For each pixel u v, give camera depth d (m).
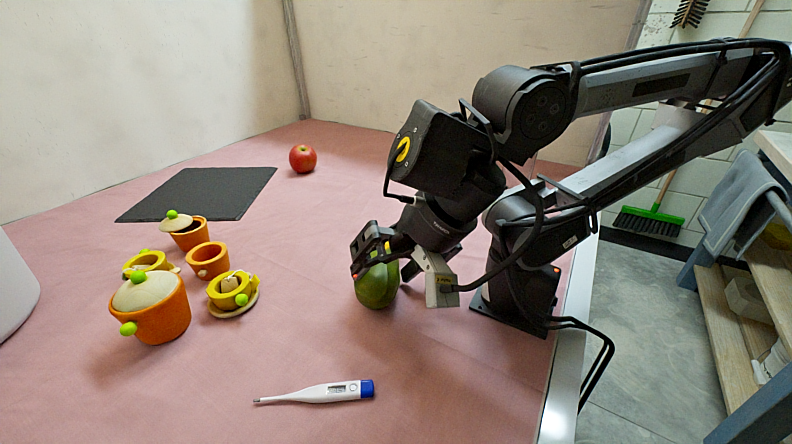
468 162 0.301
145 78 0.767
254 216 0.644
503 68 0.290
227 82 0.937
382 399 0.339
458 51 0.832
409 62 0.914
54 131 0.662
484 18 0.768
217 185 0.748
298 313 0.437
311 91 1.156
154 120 0.806
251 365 0.375
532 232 0.284
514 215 0.362
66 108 0.669
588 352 1.369
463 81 0.862
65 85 0.659
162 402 0.342
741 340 1.231
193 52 0.840
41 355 0.392
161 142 0.831
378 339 0.400
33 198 0.659
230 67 0.932
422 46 0.875
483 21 0.772
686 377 1.274
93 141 0.719
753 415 0.912
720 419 1.147
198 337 0.408
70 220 0.644
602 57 0.260
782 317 0.956
